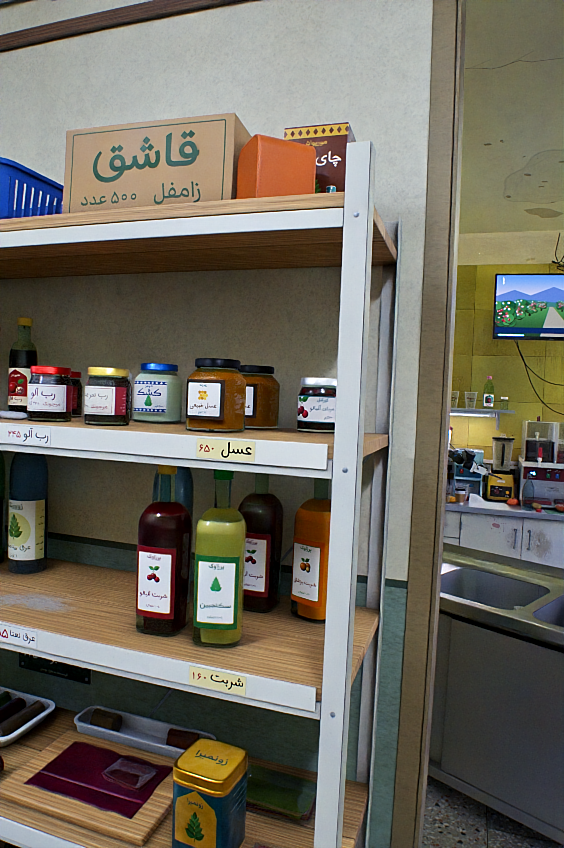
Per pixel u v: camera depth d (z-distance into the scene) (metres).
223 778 0.842
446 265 1.008
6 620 0.919
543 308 3.714
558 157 2.837
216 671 0.794
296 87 1.091
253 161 0.794
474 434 4.231
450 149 1.001
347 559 0.734
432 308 1.017
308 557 0.975
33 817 0.933
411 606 1.040
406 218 1.033
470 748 2.008
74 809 0.938
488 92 2.276
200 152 0.870
